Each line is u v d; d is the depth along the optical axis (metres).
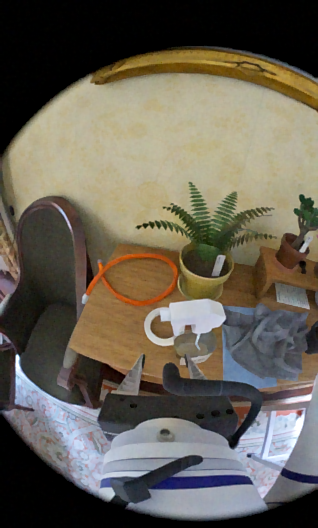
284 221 0.497
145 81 0.184
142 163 0.396
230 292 0.545
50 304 0.738
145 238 0.614
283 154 0.333
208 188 0.451
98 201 0.492
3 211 0.361
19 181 0.343
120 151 0.360
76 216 0.456
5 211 0.376
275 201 0.451
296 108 0.209
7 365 0.436
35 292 0.635
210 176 0.421
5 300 0.433
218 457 0.060
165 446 0.062
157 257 0.577
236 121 0.285
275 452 0.692
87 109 0.218
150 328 0.433
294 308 0.544
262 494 0.416
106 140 0.324
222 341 0.441
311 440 0.074
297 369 0.395
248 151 0.348
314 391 0.124
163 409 0.128
